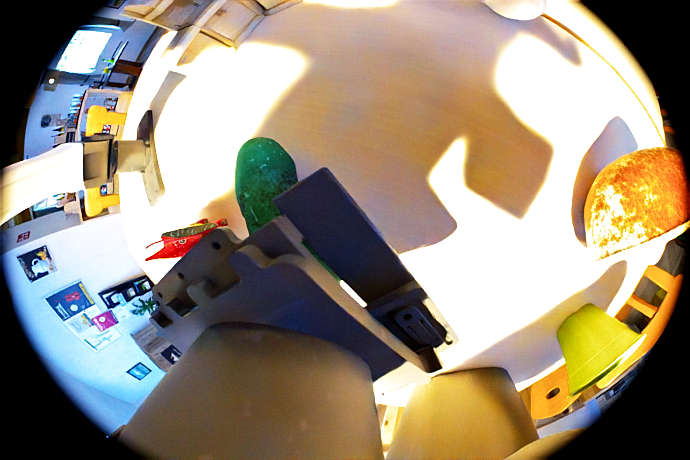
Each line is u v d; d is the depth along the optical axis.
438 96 0.101
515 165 0.099
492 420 0.056
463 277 0.132
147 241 0.281
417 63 0.095
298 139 0.136
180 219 0.209
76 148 0.057
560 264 0.101
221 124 0.151
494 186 0.108
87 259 0.761
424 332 0.059
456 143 0.108
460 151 0.109
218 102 0.145
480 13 0.051
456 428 0.068
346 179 0.136
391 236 0.139
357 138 0.125
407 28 0.083
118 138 0.806
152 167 0.192
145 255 0.313
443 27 0.074
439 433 0.070
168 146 0.184
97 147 0.091
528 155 0.093
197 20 0.052
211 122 0.154
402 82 0.104
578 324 0.078
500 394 0.091
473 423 0.064
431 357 0.051
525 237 0.109
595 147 0.061
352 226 0.058
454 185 0.117
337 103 0.121
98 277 0.893
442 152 0.113
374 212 0.137
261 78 0.127
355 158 0.130
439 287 0.140
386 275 0.061
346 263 0.060
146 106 0.187
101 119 0.202
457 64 0.086
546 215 0.099
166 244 0.124
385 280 0.062
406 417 0.128
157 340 1.483
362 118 0.120
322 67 0.113
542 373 0.126
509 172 0.102
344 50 0.104
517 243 0.112
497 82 0.082
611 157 0.053
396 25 0.084
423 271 0.140
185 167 0.181
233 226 0.179
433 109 0.105
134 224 0.294
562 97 0.061
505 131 0.094
